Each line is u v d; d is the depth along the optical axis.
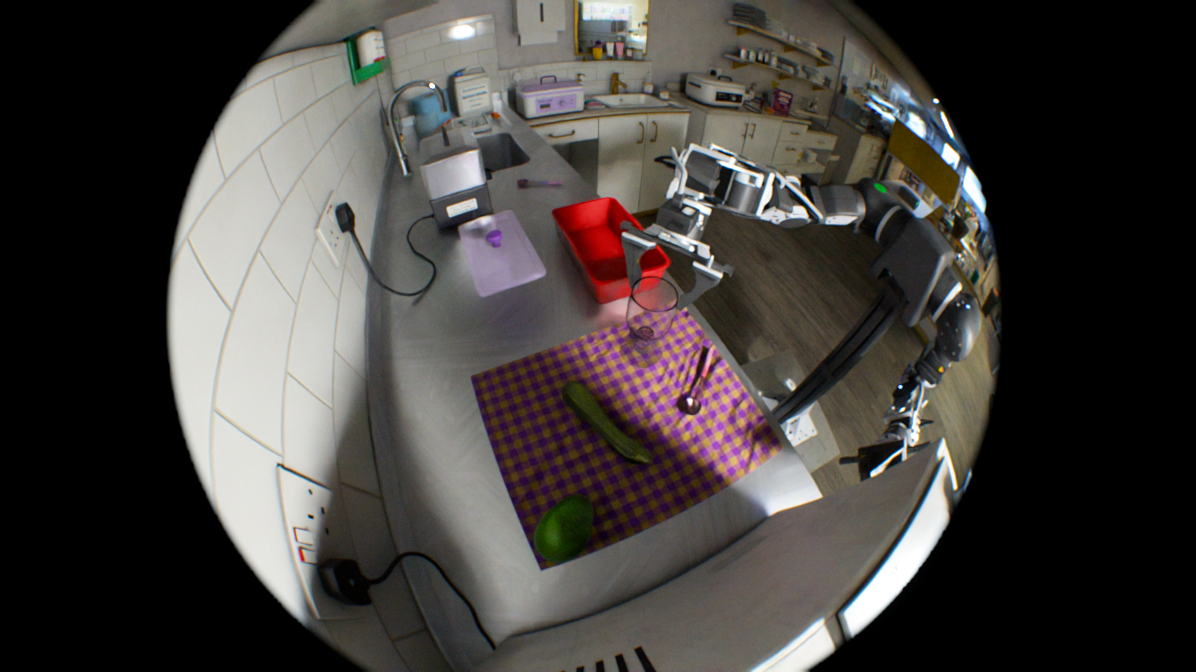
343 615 0.119
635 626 0.202
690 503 0.405
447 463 0.441
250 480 0.121
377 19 0.350
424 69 1.271
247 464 0.127
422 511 0.389
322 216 0.399
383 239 0.773
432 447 0.455
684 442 0.465
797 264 2.055
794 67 1.786
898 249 0.366
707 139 1.882
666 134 1.779
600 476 0.436
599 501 0.413
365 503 0.295
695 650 0.111
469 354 0.563
